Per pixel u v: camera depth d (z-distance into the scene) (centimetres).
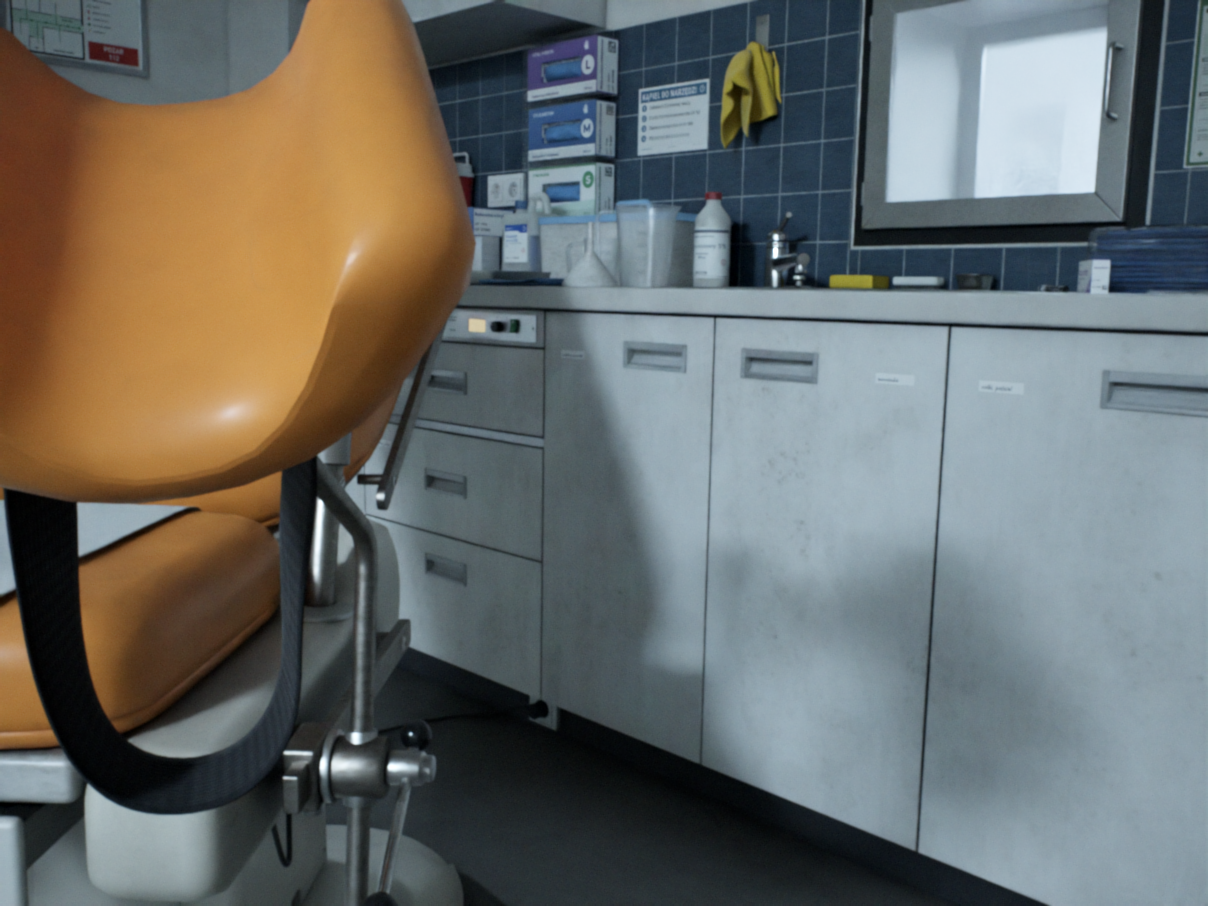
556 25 263.0
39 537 46.1
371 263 32.3
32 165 41.4
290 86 45.9
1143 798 134.8
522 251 259.2
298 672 49.2
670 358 184.5
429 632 238.0
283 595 52.0
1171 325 125.8
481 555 222.7
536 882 166.4
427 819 185.5
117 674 65.0
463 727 224.7
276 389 34.3
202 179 44.8
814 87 224.8
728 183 242.3
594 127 258.7
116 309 37.3
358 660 72.6
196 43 386.3
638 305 183.6
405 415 122.6
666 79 252.0
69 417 33.6
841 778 165.9
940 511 150.4
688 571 183.8
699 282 223.0
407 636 100.8
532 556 211.6
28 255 37.1
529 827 183.4
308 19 46.1
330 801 71.8
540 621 211.7
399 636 97.3
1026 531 142.1
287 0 305.8
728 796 191.4
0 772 63.7
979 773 149.9
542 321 203.6
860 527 159.6
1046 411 138.9
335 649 87.9
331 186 34.2
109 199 43.0
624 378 190.2
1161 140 179.8
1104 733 137.4
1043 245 195.7
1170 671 131.2
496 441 216.3
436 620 235.7
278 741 51.0
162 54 378.6
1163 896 134.1
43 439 33.0
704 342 176.9
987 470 145.1
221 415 34.6
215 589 76.9
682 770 198.5
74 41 357.9
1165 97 178.8
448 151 37.6
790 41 227.8
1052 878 143.9
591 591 200.8
